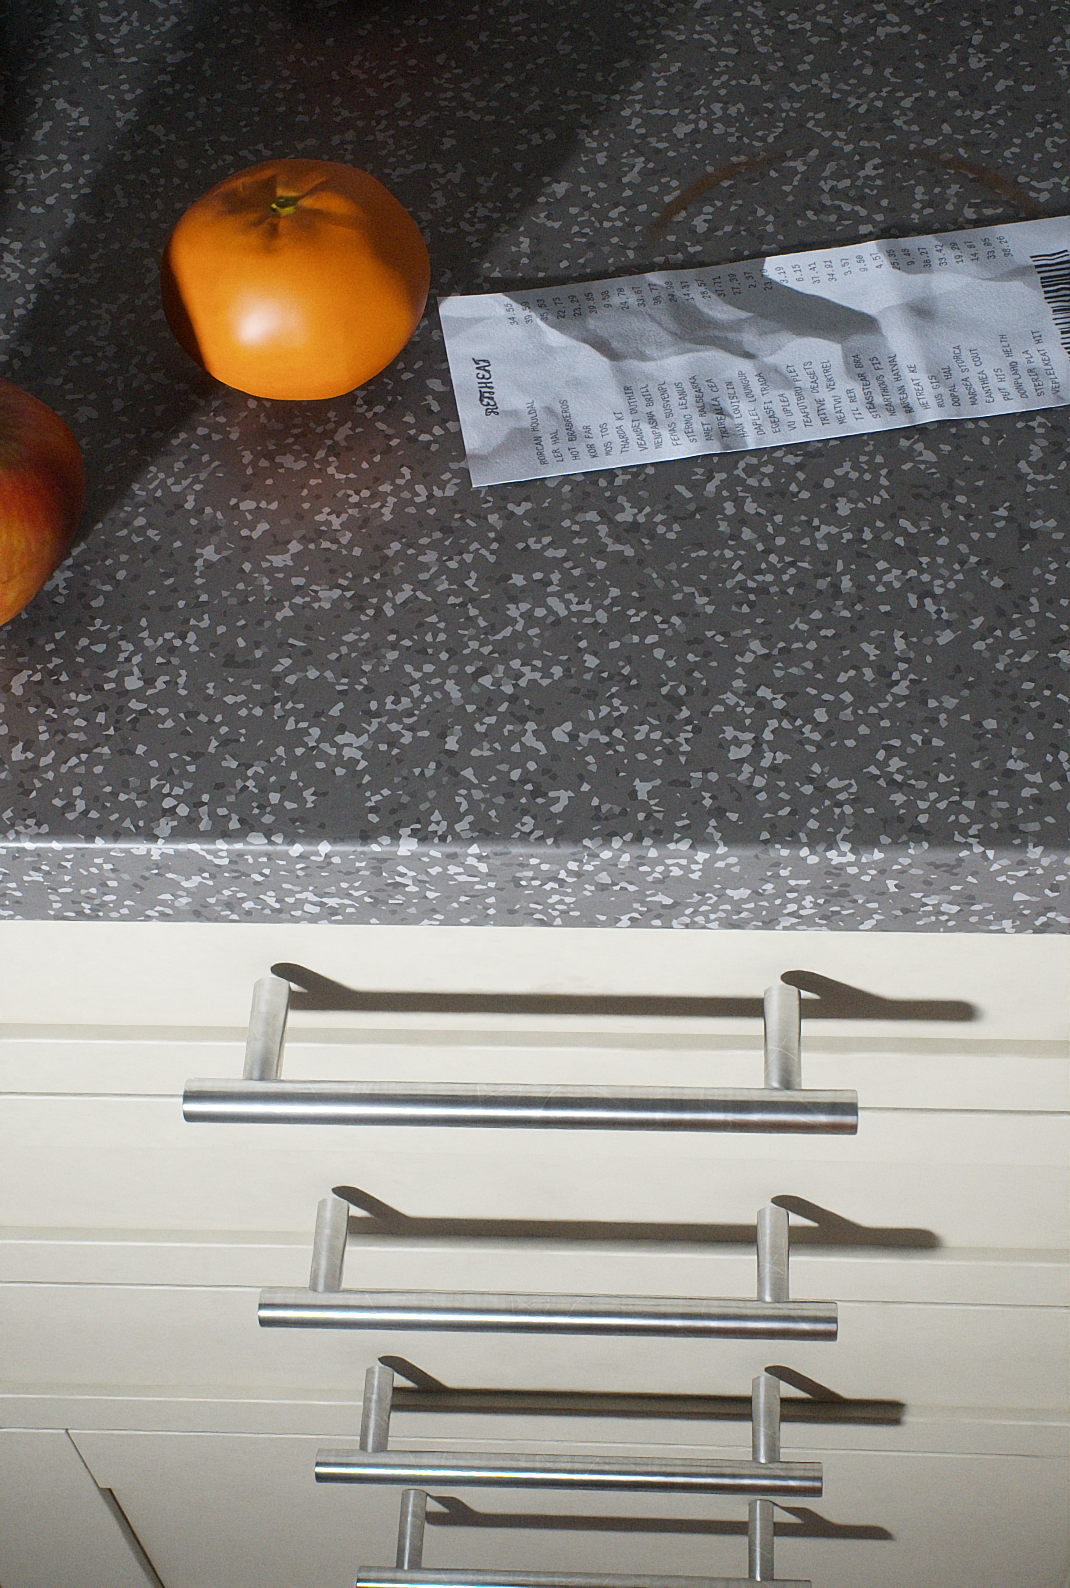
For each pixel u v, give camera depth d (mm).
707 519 668
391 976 731
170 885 636
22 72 774
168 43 778
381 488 679
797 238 721
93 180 747
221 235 660
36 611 662
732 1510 1088
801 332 700
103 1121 801
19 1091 787
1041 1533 1092
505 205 734
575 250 723
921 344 695
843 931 640
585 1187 838
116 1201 863
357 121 756
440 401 695
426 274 679
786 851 612
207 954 725
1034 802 615
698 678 640
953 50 759
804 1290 884
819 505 668
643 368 696
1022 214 722
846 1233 858
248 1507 1113
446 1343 953
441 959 722
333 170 673
